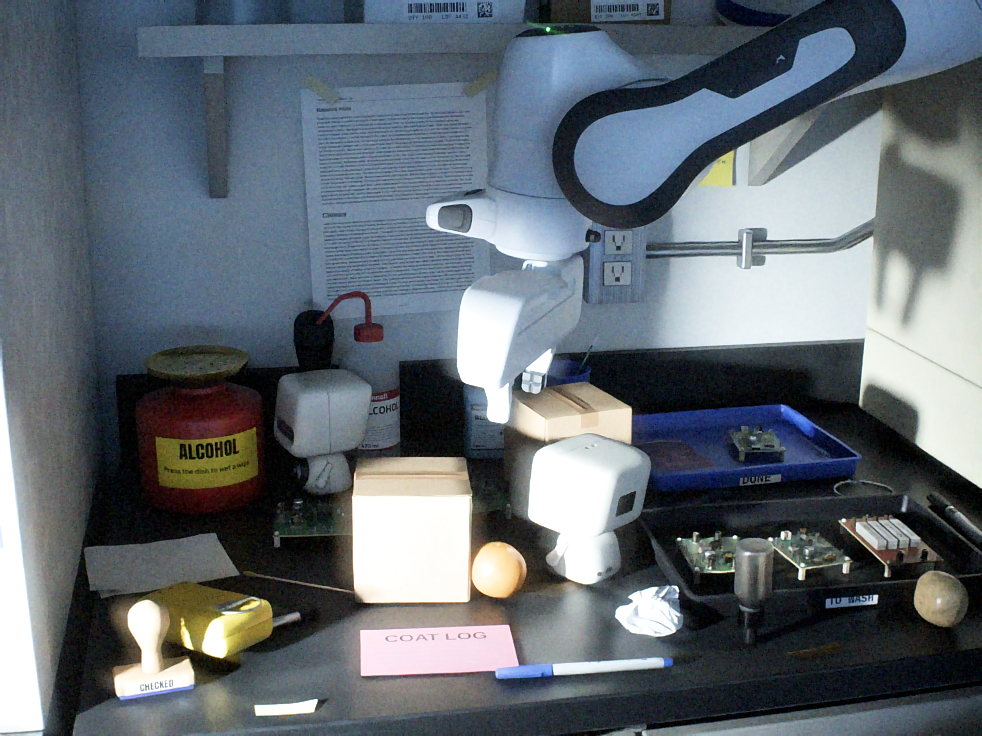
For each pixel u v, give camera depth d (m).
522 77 0.985
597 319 1.635
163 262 1.505
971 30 0.857
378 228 1.542
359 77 1.493
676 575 1.161
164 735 0.942
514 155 1.007
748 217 1.639
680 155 0.882
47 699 0.963
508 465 1.439
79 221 1.380
